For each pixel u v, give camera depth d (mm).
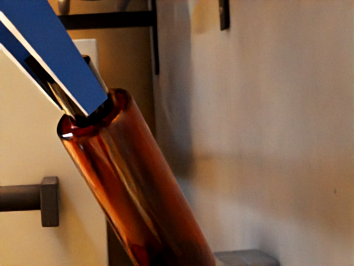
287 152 582
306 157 535
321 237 508
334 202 479
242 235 752
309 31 510
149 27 1441
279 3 578
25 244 959
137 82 1448
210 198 917
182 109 1101
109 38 1447
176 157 1186
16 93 954
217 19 816
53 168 956
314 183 519
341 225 467
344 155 457
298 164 555
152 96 1448
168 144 1271
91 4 1446
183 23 1044
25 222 958
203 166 955
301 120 542
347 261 458
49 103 954
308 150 529
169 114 1239
